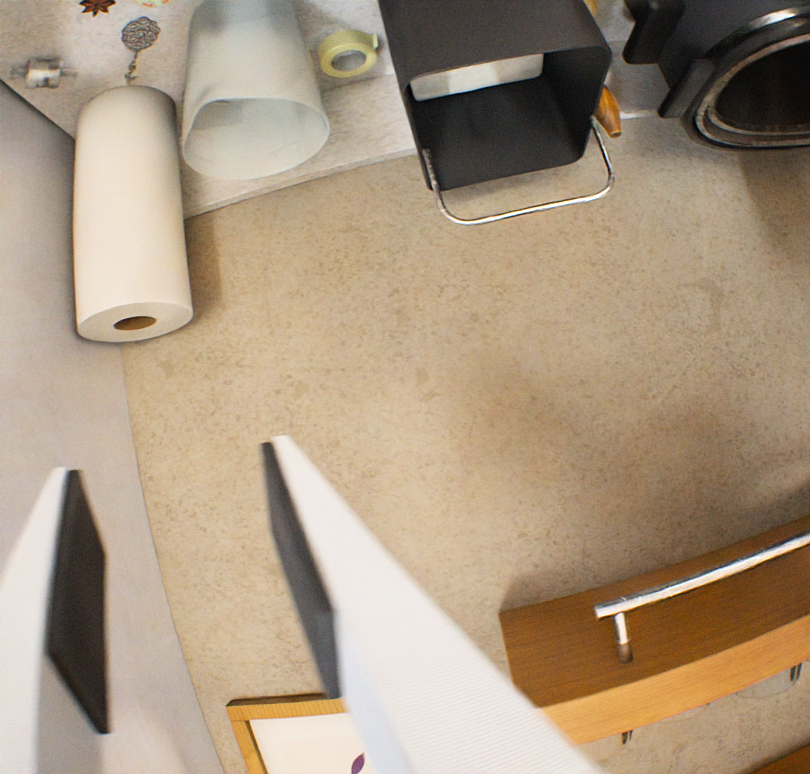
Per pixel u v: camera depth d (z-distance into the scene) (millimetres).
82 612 54
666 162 551
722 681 289
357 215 572
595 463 528
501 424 540
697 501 515
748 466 514
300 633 534
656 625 372
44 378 429
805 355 518
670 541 514
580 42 299
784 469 509
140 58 433
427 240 563
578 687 312
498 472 535
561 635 413
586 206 554
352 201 574
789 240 531
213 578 547
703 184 546
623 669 318
